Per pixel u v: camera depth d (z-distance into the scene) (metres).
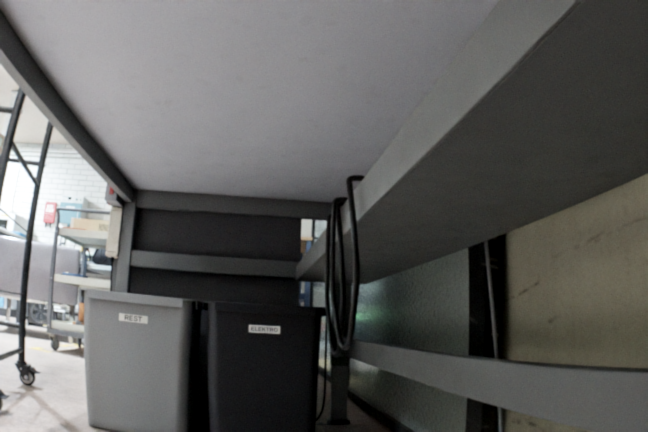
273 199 1.419
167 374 0.984
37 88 0.629
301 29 0.582
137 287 1.324
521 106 0.235
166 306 1.020
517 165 0.327
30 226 1.312
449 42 0.597
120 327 0.986
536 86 0.212
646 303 0.425
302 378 1.041
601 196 0.528
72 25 0.530
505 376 0.416
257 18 0.556
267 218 1.455
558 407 0.322
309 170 1.154
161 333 1.003
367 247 0.695
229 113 0.837
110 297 0.986
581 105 0.226
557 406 0.324
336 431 1.188
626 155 0.291
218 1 0.517
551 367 0.344
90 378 0.942
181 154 1.050
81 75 0.668
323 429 1.209
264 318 1.057
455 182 0.373
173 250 1.374
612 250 0.498
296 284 1.420
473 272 0.788
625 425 0.240
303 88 0.744
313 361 1.057
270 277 1.411
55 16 0.503
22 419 0.813
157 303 1.006
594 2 0.143
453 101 0.266
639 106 0.217
